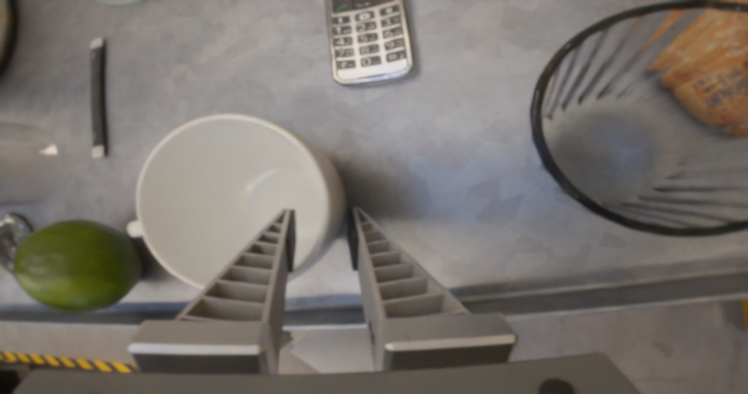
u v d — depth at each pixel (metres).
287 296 0.227
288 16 0.218
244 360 0.080
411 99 0.198
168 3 0.248
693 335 0.858
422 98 0.196
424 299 0.107
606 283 0.172
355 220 0.164
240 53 0.230
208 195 0.211
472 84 0.188
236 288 0.112
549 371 0.074
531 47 0.178
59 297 0.201
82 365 1.599
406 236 0.203
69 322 0.257
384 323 0.089
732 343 0.829
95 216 0.278
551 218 0.180
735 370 0.827
